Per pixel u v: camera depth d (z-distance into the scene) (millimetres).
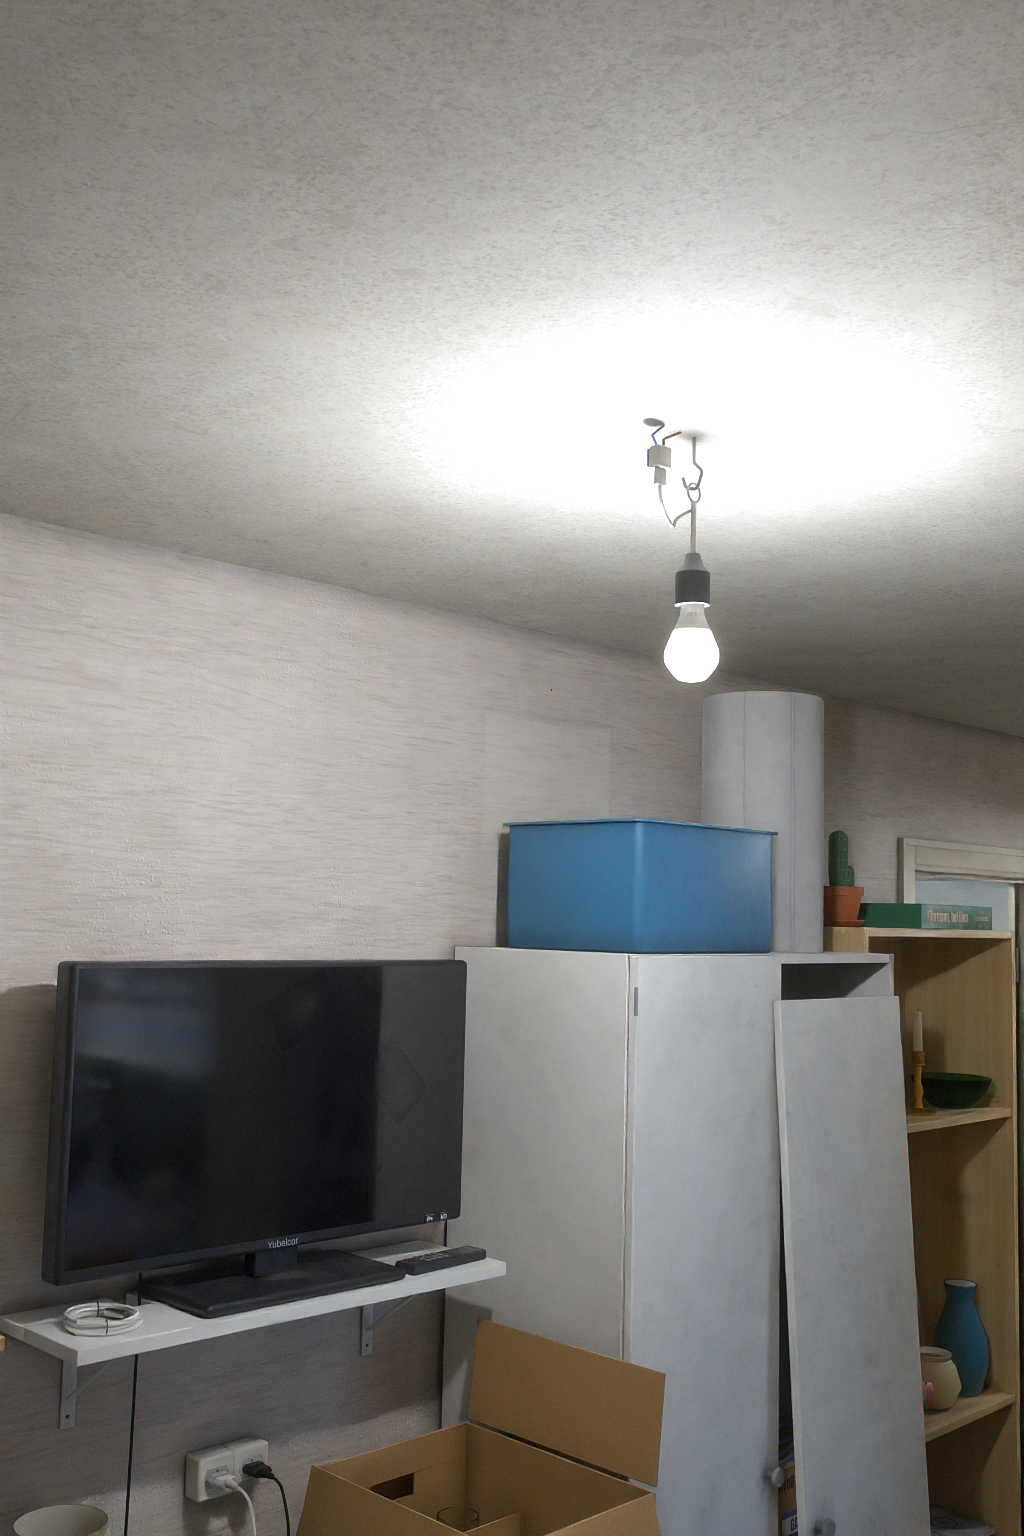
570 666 2897
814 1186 2571
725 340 1400
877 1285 2673
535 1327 2403
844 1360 2573
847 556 2208
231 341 1432
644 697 3051
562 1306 2366
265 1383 2308
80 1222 1969
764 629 2773
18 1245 2037
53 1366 2064
